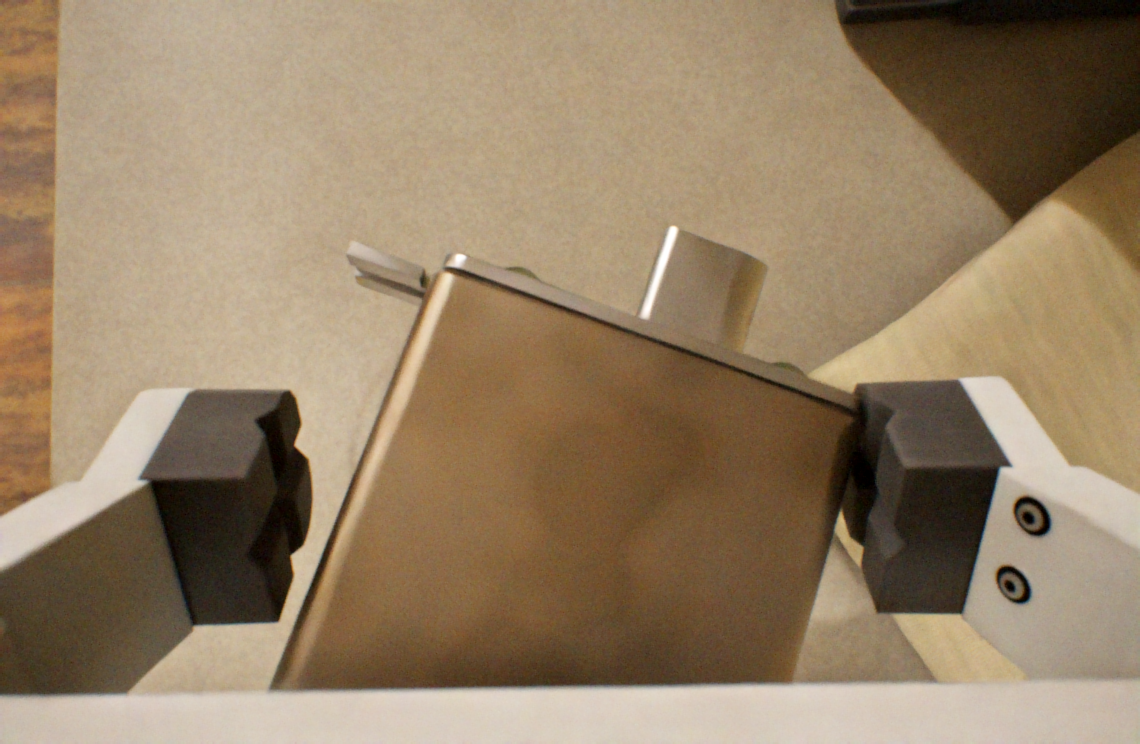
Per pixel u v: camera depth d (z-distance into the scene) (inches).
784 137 10.10
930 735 2.11
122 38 10.01
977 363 8.55
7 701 2.26
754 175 9.97
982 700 2.21
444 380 3.70
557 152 9.93
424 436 3.65
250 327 9.31
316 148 9.81
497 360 3.74
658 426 3.74
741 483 3.73
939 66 10.40
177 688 8.48
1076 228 9.04
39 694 3.25
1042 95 10.37
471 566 3.57
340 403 9.17
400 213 9.68
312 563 8.80
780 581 3.66
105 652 3.45
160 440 3.65
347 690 3.44
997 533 3.55
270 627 8.64
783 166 10.01
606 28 10.31
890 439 3.64
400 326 9.39
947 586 3.76
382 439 3.65
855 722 2.15
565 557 3.61
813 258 9.78
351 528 3.56
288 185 9.69
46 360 44.92
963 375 8.51
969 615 3.79
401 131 9.90
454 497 3.61
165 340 9.24
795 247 9.80
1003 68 10.43
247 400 3.88
